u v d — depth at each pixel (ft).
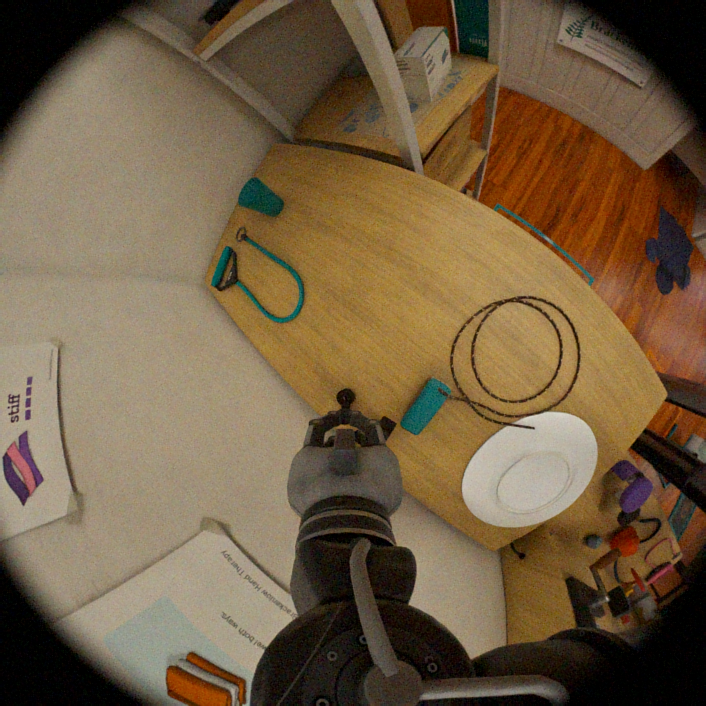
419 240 0.957
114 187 0.612
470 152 1.653
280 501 0.743
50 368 0.327
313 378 1.311
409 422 0.967
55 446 0.223
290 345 1.362
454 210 0.859
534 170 2.256
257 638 0.217
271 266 1.375
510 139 2.278
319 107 1.167
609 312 0.571
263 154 1.359
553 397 0.749
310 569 0.173
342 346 1.201
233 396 1.079
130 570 0.183
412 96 0.815
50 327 0.393
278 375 1.507
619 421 0.554
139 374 0.731
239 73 0.597
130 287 1.067
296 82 0.912
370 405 1.167
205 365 1.111
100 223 0.675
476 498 0.919
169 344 1.018
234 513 0.581
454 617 0.452
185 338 1.155
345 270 1.143
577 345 0.673
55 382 0.328
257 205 1.115
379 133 1.018
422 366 1.026
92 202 0.534
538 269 0.729
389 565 0.192
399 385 1.086
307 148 1.158
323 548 0.207
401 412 1.095
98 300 0.758
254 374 1.348
